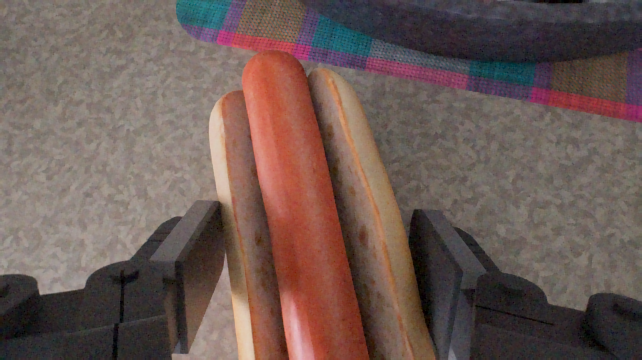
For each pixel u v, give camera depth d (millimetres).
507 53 133
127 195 142
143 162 145
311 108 112
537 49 129
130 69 157
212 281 106
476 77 143
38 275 136
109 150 147
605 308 71
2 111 155
